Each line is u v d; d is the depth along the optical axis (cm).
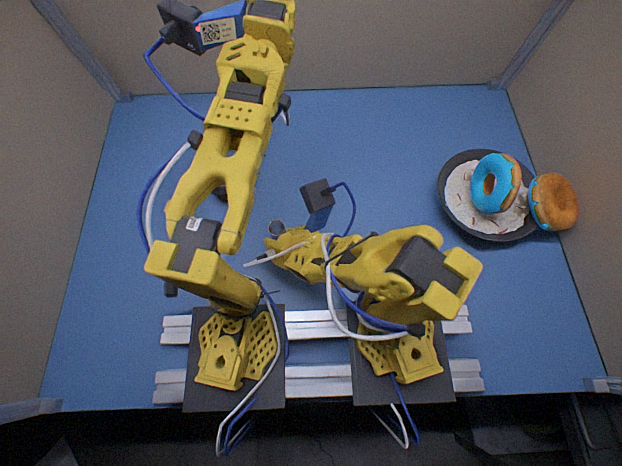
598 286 45.8
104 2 47.8
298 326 44.5
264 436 119.8
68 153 51.6
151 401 44.0
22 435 120.6
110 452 118.3
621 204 42.0
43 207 46.4
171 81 62.2
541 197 45.2
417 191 56.2
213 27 26.9
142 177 57.8
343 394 40.6
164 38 26.1
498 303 48.7
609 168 43.5
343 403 124.1
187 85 63.3
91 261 51.8
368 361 41.5
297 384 41.7
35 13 46.2
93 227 54.1
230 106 25.8
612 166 43.0
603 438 56.9
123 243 52.9
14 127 42.2
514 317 47.9
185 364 45.8
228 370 34.7
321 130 61.5
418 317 23.6
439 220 54.1
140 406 43.8
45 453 118.3
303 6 49.4
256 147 25.4
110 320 48.2
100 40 53.5
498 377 44.8
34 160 45.1
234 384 34.6
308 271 35.1
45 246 46.5
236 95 26.6
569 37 49.2
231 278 25.1
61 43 51.0
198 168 24.6
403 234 24.1
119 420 122.2
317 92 65.2
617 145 42.2
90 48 54.9
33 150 45.0
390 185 56.7
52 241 47.8
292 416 122.2
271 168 58.3
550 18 50.7
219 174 24.7
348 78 63.1
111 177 57.8
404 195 56.0
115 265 51.5
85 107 56.0
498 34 55.1
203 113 63.3
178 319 44.3
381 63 60.0
